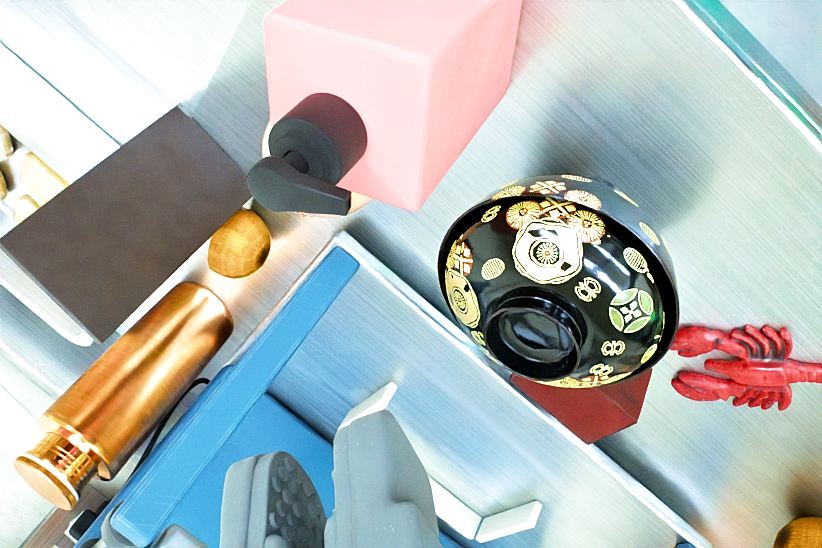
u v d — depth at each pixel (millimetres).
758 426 479
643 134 382
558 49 373
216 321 656
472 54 310
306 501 140
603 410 460
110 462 556
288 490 133
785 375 429
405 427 621
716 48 337
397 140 293
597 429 474
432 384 564
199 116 522
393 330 542
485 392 541
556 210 338
